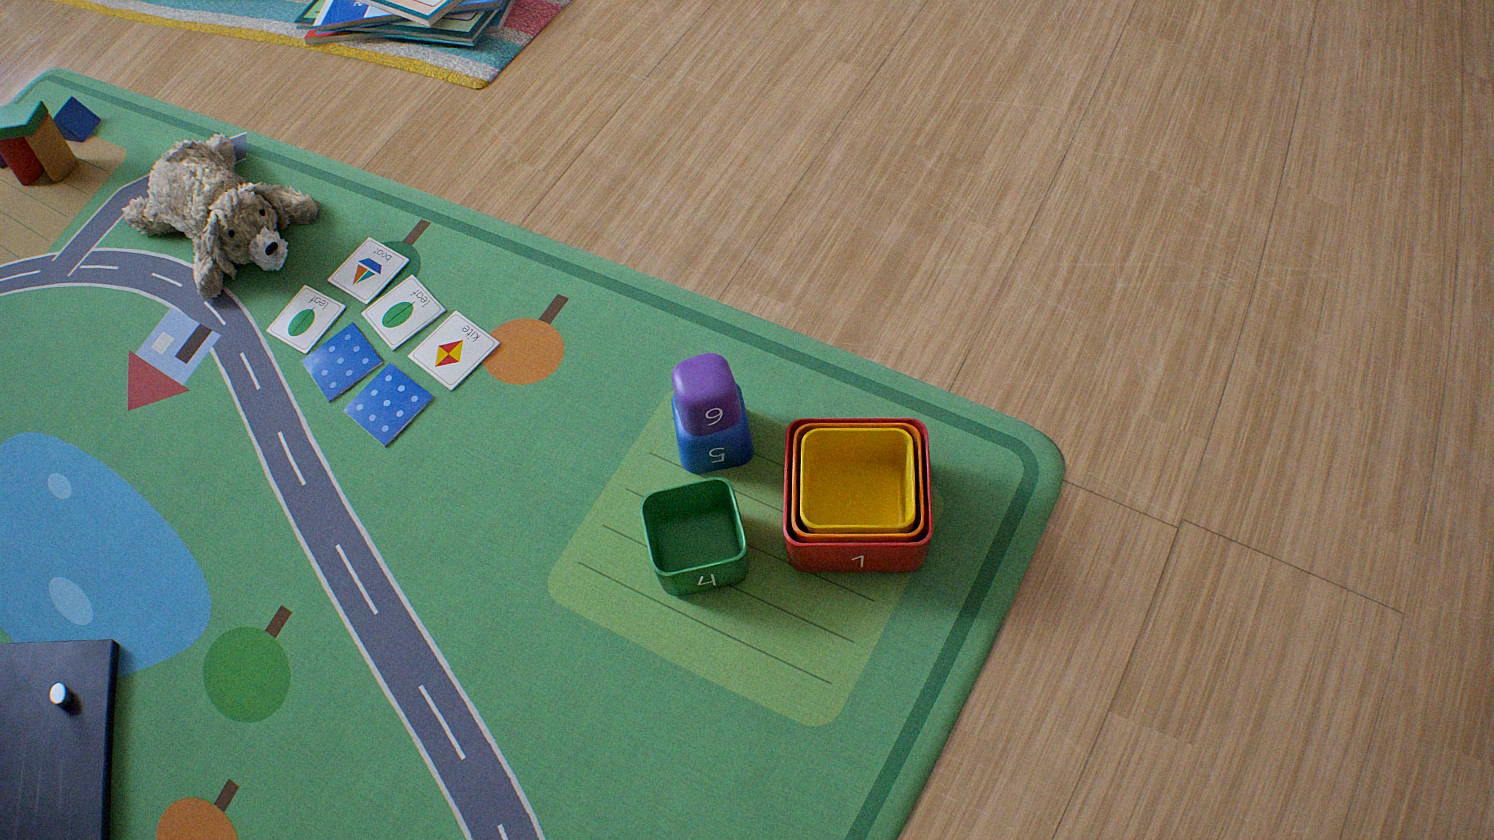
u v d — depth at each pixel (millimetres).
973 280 874
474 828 663
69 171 1034
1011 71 1004
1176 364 822
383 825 664
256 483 807
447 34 1047
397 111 1027
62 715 691
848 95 993
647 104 1002
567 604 744
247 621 745
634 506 781
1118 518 758
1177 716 679
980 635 717
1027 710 691
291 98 1058
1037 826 650
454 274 903
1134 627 715
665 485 788
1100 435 794
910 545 700
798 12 1064
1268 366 817
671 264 898
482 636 734
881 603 732
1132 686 693
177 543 782
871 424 745
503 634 734
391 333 872
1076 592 732
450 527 779
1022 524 757
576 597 746
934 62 1014
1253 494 760
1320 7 1063
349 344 869
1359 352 819
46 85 1146
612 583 750
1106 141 950
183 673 723
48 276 954
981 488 773
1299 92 984
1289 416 792
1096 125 961
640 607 740
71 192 1020
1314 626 702
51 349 900
